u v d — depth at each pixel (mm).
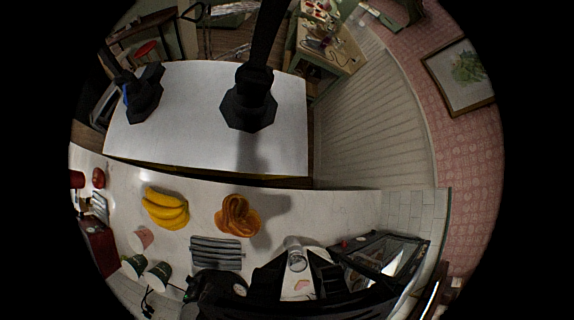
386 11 364
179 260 247
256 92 317
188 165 308
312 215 462
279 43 1822
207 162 333
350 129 1043
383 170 690
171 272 205
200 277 217
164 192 284
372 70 760
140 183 243
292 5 1813
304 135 471
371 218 596
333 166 1216
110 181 157
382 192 660
